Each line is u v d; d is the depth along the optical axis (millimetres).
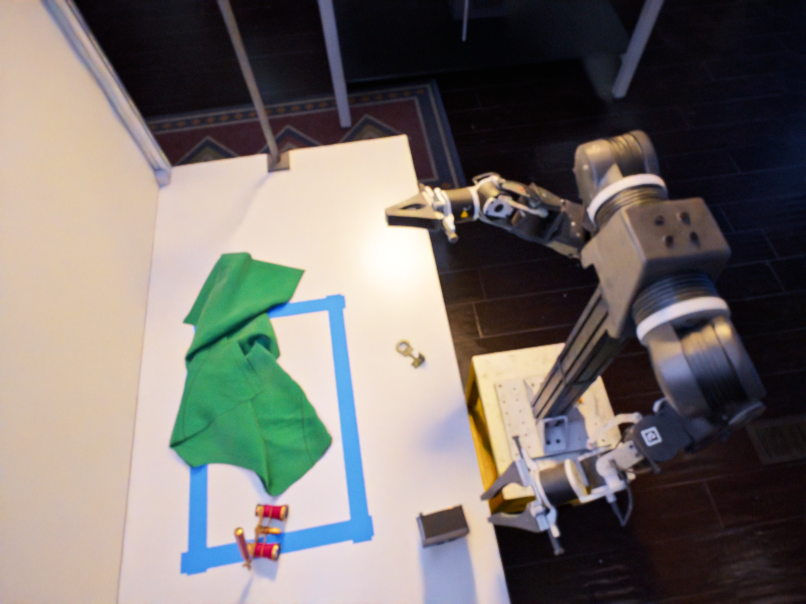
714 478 1642
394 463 944
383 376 1028
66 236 862
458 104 2524
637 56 2305
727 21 2803
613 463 710
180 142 2436
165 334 1085
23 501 674
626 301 639
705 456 1676
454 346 1889
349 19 2495
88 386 860
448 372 1029
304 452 955
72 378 820
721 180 2248
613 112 2472
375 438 967
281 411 992
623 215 620
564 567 1528
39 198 806
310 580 854
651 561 1530
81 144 954
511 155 2349
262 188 1278
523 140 2394
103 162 1026
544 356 1354
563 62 2662
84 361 859
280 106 2542
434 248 2106
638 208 622
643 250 592
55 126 878
